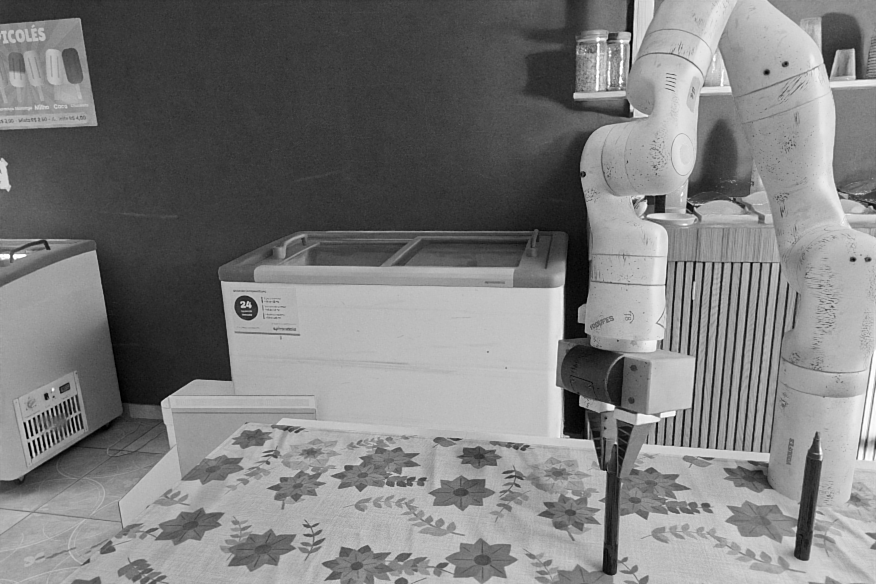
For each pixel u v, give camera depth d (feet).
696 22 1.958
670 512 2.509
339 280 6.103
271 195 8.486
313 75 7.957
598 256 1.989
